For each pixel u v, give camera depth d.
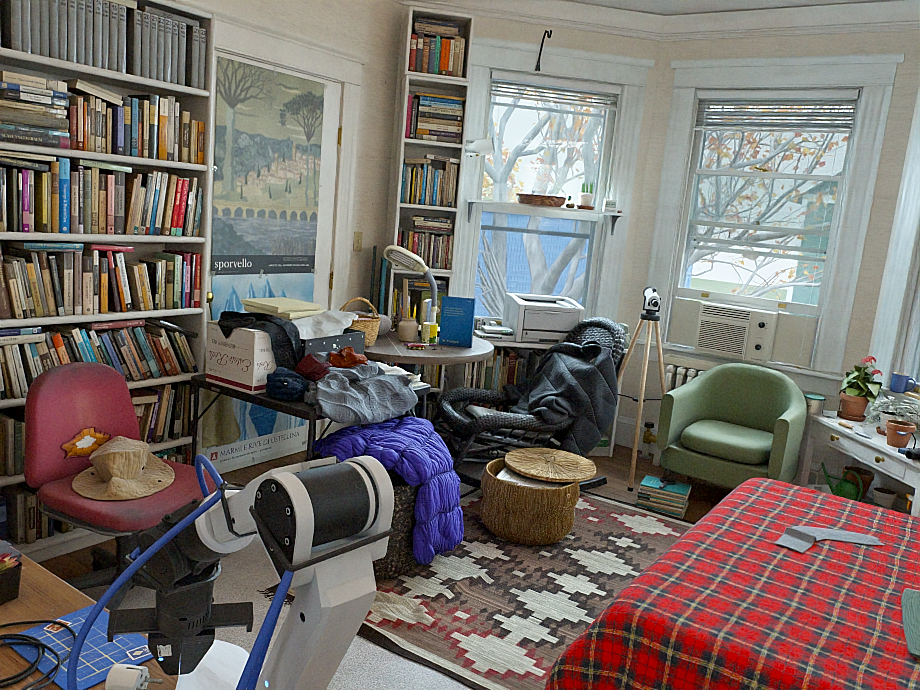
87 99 2.734
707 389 4.277
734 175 4.533
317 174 4.061
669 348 4.782
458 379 4.668
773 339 4.468
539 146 4.757
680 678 1.632
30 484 2.428
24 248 2.624
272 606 0.528
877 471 4.071
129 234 2.927
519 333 4.440
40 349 2.743
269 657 0.622
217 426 3.713
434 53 4.196
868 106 4.064
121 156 2.838
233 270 3.718
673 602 1.794
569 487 3.373
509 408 4.625
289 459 4.212
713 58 4.508
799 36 4.235
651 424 4.771
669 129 4.676
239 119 3.593
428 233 4.378
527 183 4.788
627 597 1.802
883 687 1.527
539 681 2.400
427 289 4.441
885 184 4.066
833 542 2.241
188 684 0.915
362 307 4.544
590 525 3.660
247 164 3.674
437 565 3.111
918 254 3.887
